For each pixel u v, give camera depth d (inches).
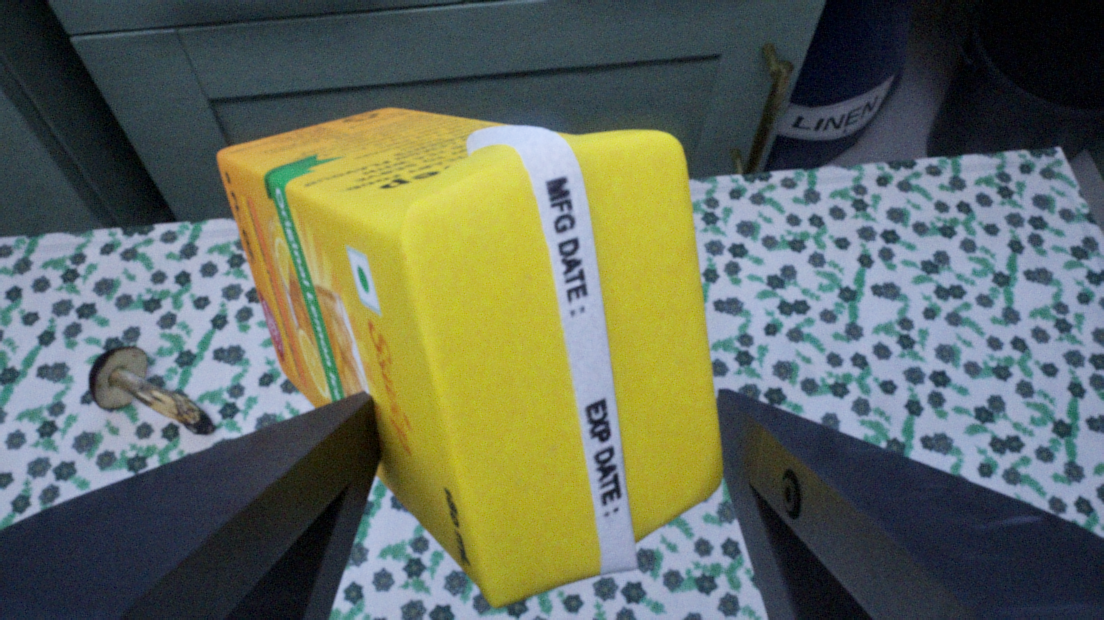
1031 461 19.19
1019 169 22.84
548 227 4.31
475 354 4.31
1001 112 45.10
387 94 28.22
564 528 4.79
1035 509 3.60
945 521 3.51
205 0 23.78
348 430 4.97
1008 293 21.12
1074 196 22.49
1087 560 3.14
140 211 30.93
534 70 28.19
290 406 19.38
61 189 25.93
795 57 28.83
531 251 4.30
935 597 3.05
